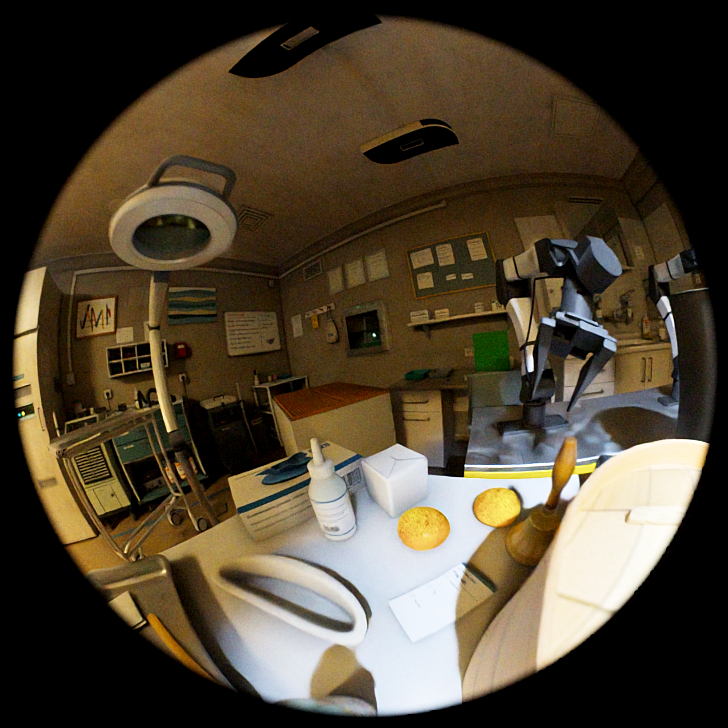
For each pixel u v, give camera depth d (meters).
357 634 0.069
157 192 0.084
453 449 1.748
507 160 0.880
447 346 1.813
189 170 0.630
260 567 0.151
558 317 0.183
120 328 1.055
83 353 0.656
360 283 2.176
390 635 0.077
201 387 1.882
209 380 1.977
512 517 0.182
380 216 1.882
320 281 2.481
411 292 1.909
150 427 1.004
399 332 2.044
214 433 1.570
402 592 0.133
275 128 0.611
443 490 0.308
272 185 1.163
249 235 1.787
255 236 1.846
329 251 2.339
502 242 1.363
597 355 0.147
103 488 0.467
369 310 2.121
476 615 0.076
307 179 1.204
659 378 0.389
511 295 0.427
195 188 0.116
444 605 0.099
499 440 0.407
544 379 0.360
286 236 2.038
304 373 2.881
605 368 0.727
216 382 2.052
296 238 2.140
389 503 0.262
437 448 1.430
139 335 1.260
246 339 2.433
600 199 0.542
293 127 0.646
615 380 0.679
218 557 0.164
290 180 1.166
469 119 0.570
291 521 0.257
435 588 0.125
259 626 0.073
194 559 0.143
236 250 1.993
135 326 1.213
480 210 1.384
